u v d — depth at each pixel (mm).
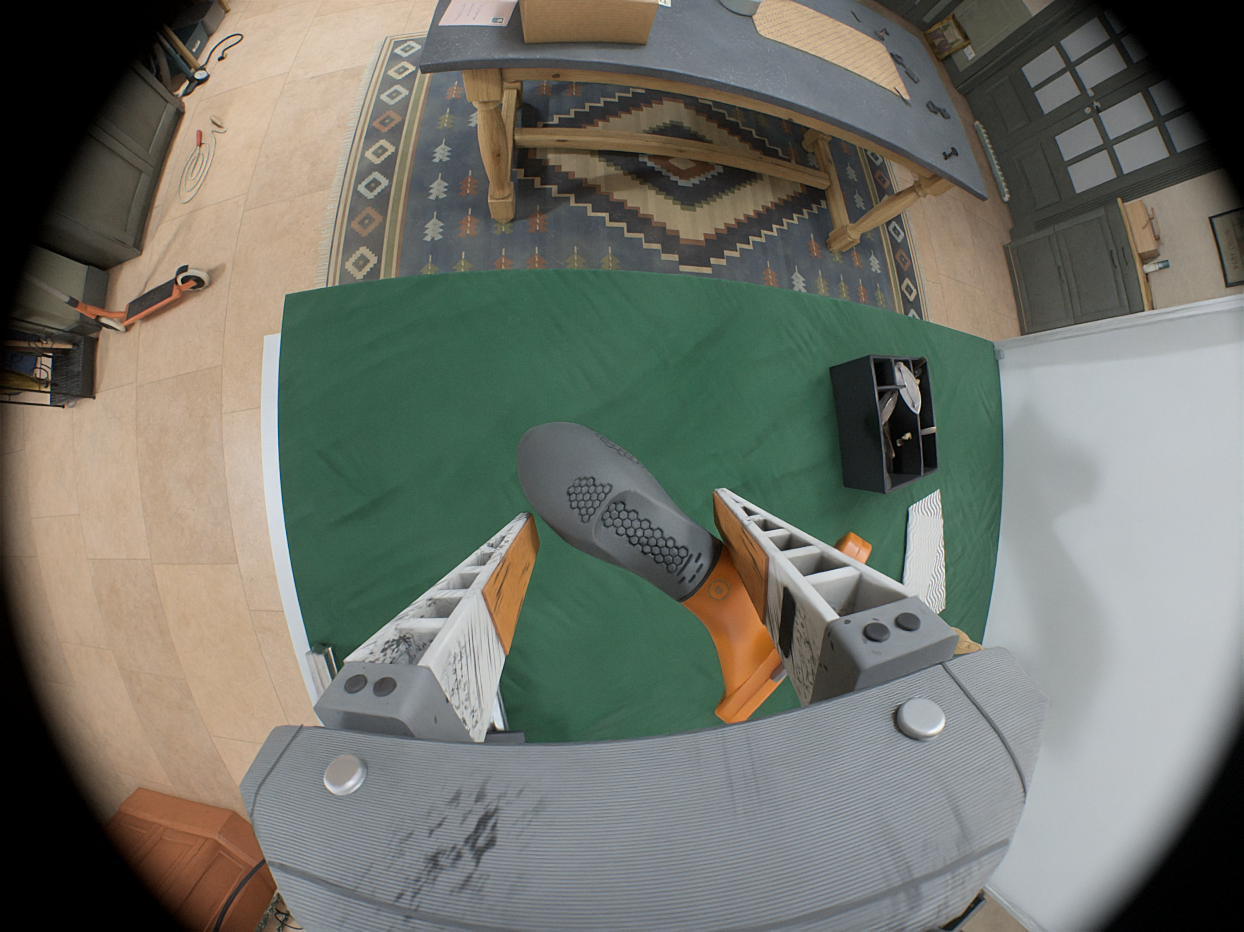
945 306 1773
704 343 459
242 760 961
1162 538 305
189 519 928
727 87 596
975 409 605
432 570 394
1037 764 450
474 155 1152
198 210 833
